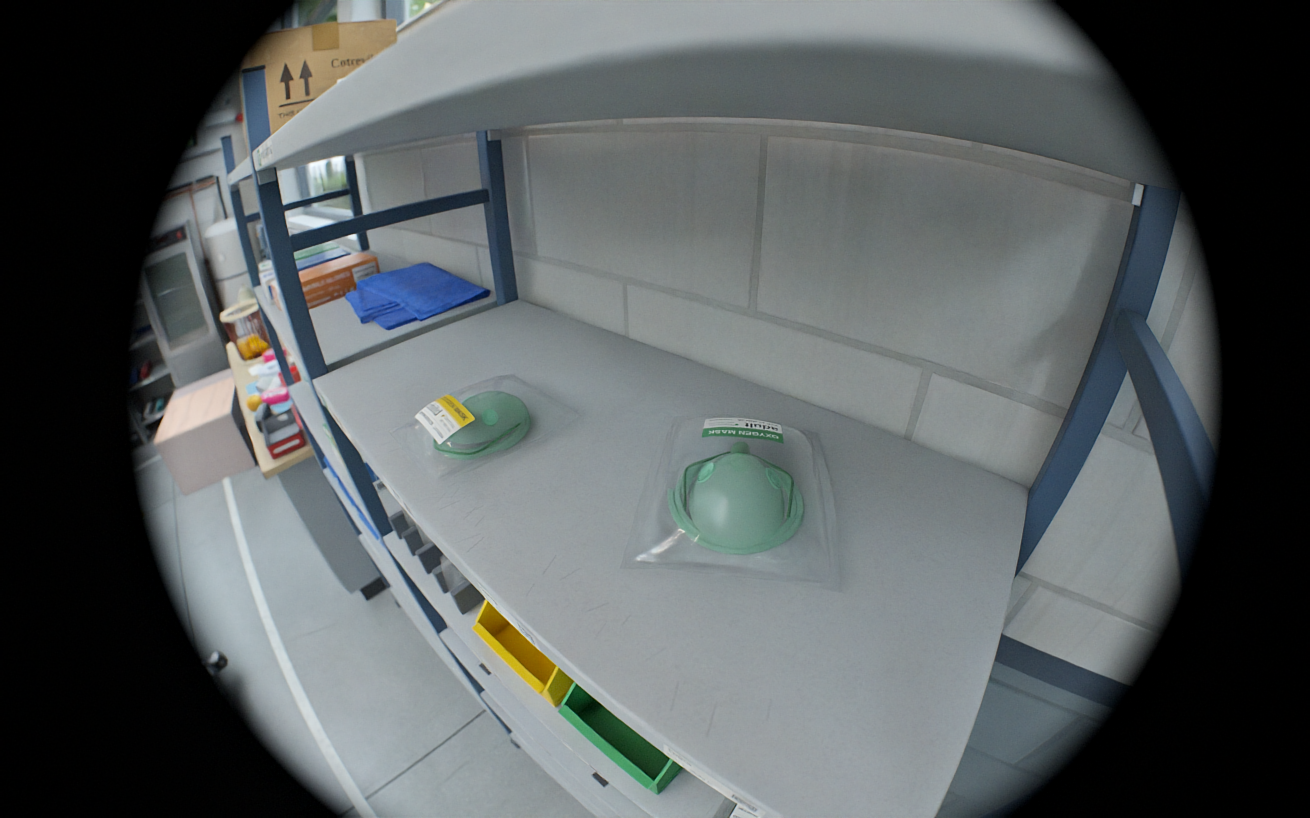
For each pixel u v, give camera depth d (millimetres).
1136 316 267
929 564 345
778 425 438
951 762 207
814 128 450
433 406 463
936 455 466
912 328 474
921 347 476
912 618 303
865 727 236
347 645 1625
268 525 2149
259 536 2068
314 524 1550
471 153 841
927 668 266
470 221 935
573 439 493
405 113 144
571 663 280
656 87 136
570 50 85
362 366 636
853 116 245
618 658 285
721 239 582
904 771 208
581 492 424
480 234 929
